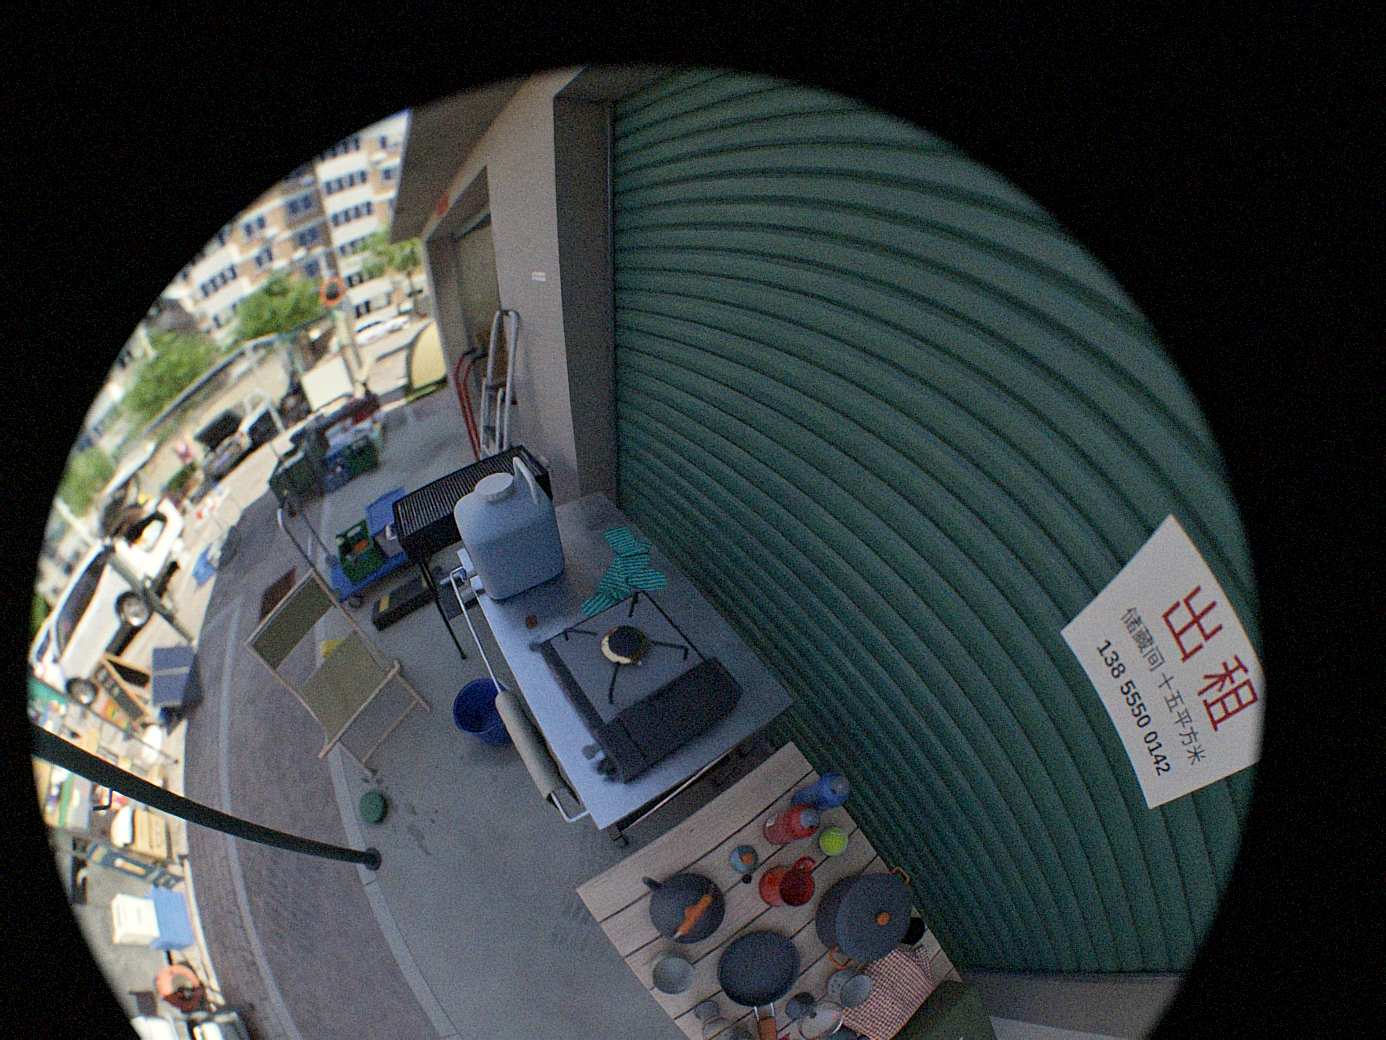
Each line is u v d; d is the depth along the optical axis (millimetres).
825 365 513
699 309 635
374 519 1767
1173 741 160
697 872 742
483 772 1521
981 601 505
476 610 1923
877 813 1060
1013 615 455
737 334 621
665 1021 1059
